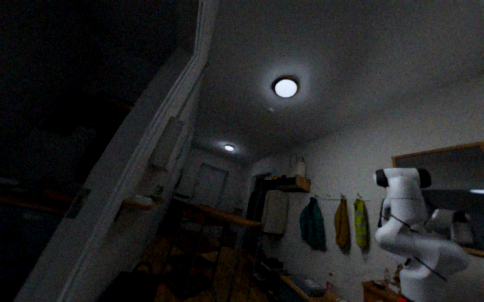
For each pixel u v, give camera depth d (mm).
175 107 966
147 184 981
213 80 1585
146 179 915
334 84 1248
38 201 619
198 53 904
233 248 3237
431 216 823
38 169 910
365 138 1442
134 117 632
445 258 384
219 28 1038
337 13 783
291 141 2494
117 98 1253
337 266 1241
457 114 859
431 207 837
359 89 1218
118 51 1371
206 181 4269
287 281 1292
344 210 1335
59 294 385
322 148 1984
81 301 533
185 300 1261
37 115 943
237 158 4203
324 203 1642
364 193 1260
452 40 724
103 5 1015
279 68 1253
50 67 910
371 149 1347
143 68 1450
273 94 1580
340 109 1509
